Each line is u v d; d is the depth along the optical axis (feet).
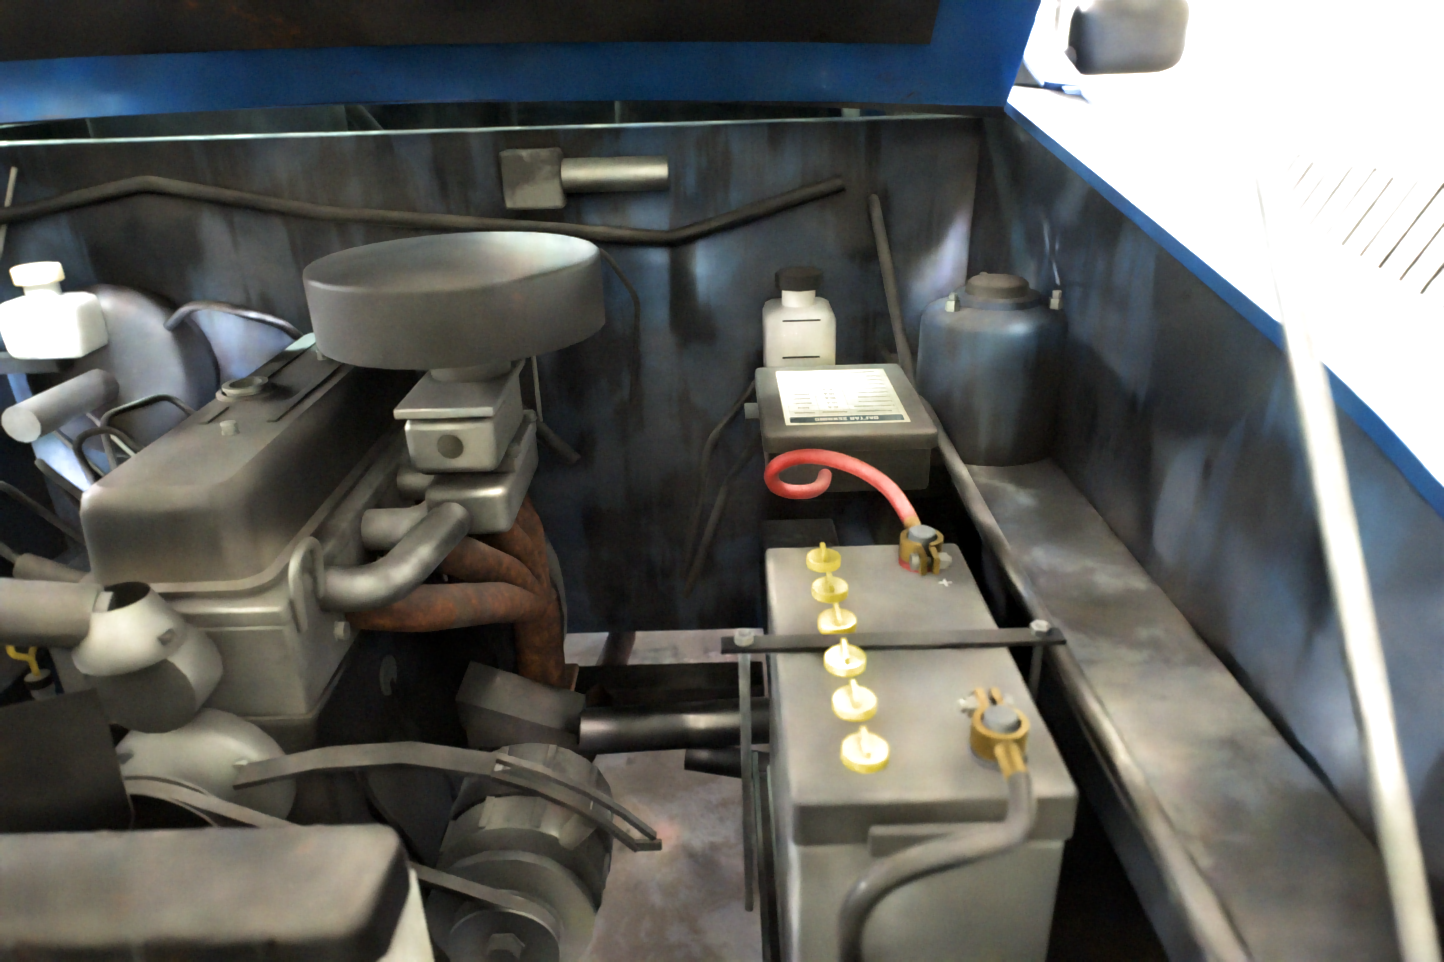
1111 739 1.546
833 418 2.552
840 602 1.885
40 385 3.753
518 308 2.119
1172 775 1.631
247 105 3.274
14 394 4.022
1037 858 1.456
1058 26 21.005
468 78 3.190
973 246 3.739
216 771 1.994
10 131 4.770
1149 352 2.240
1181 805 1.567
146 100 3.231
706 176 3.680
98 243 3.765
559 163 3.547
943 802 1.400
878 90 3.198
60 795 1.644
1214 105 14.637
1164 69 4.211
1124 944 2.377
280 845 1.341
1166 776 1.629
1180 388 2.094
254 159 3.639
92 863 1.320
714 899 4.615
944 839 1.173
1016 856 1.454
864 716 1.550
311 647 2.085
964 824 1.396
